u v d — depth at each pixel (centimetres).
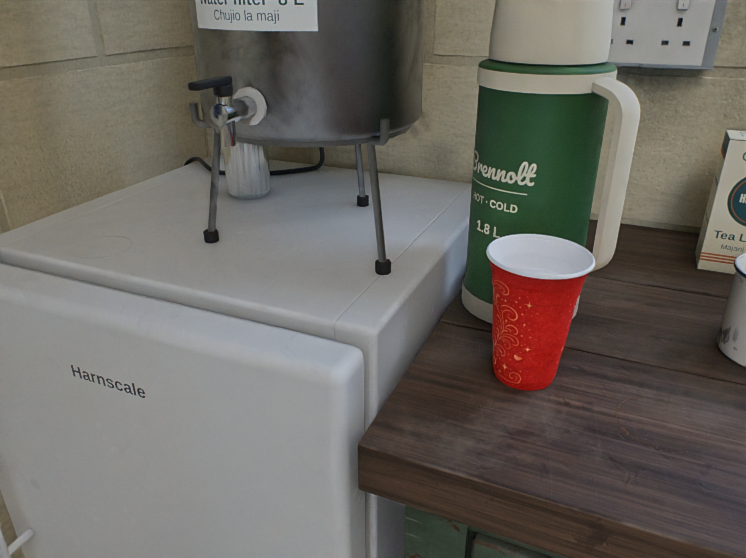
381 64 51.4
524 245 49.2
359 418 48.8
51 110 76.6
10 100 71.4
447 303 69.5
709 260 68.3
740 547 34.7
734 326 51.3
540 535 39.3
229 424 50.7
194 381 50.3
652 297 62.8
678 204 79.2
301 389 45.7
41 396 60.9
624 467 40.5
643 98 75.9
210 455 53.5
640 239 77.2
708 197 77.5
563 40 46.3
